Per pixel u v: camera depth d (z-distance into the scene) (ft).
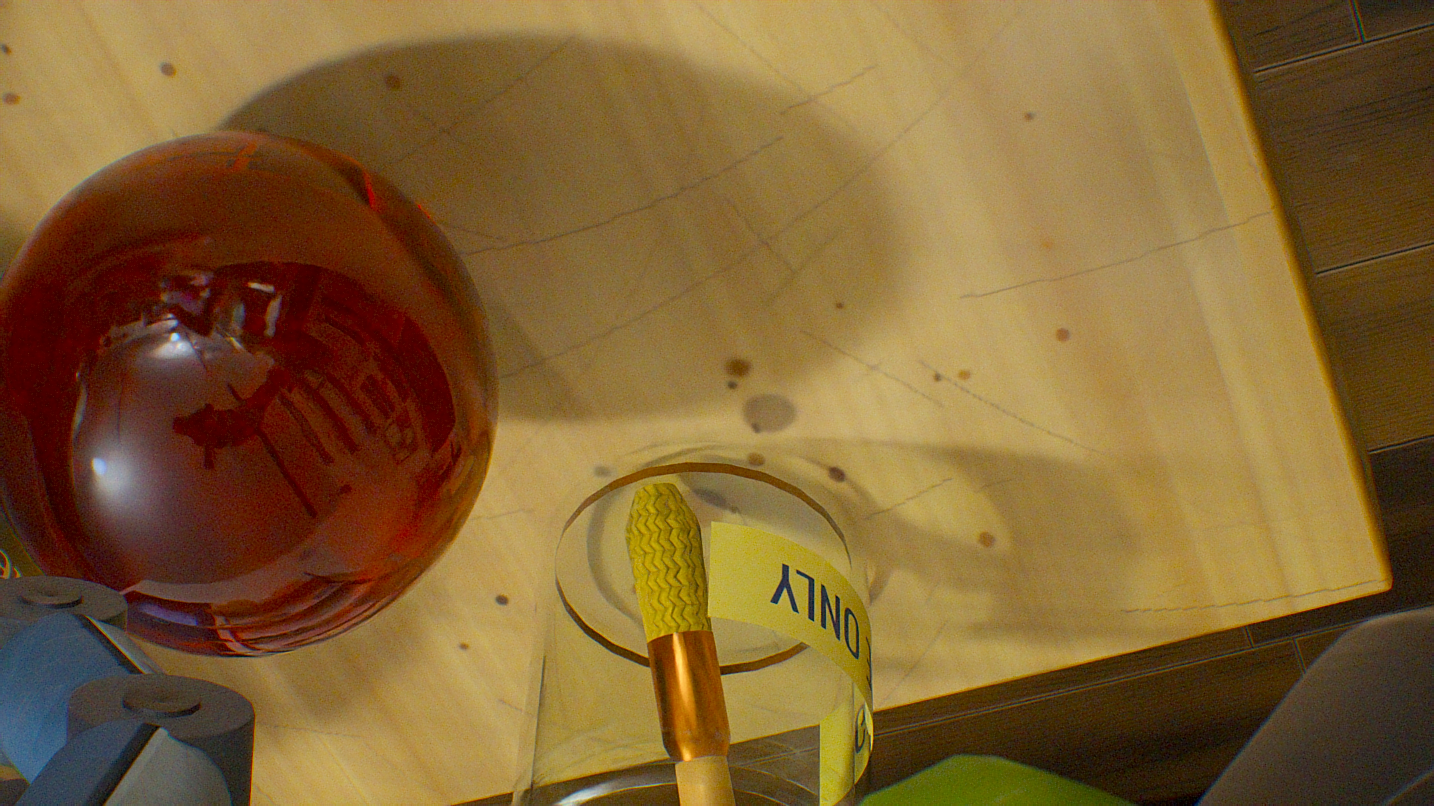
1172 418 1.705
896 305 1.647
